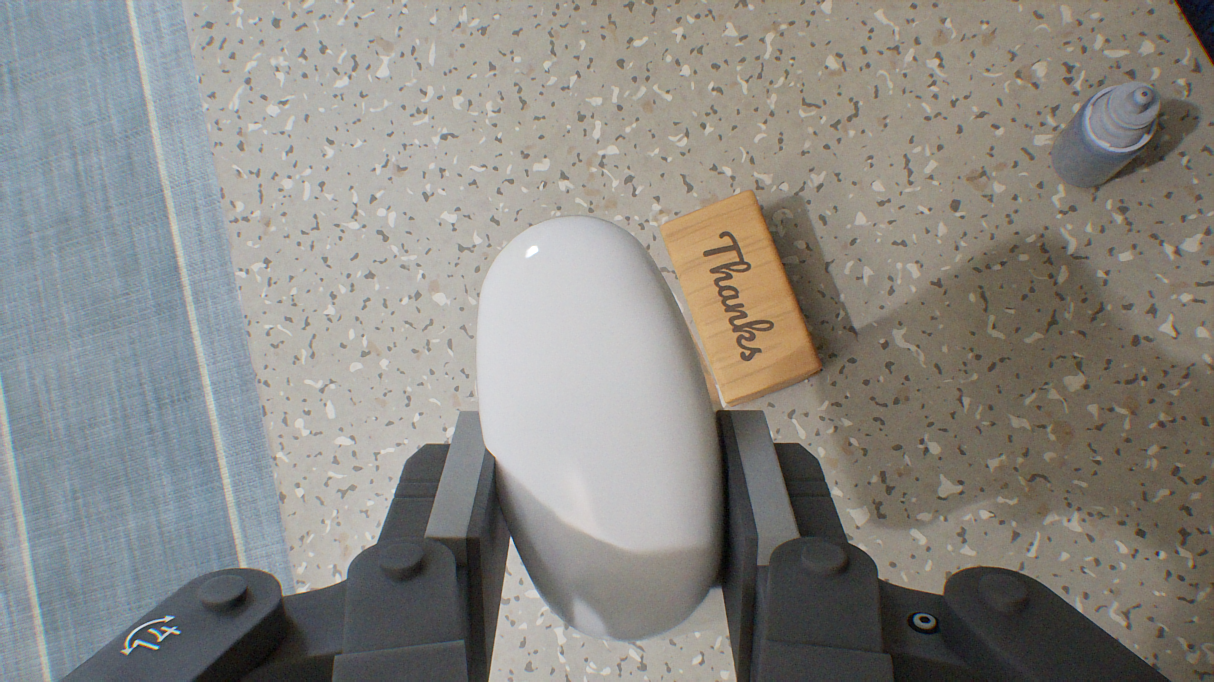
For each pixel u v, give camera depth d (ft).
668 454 0.461
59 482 4.571
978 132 1.187
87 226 4.662
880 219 1.196
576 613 0.465
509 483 0.475
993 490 1.148
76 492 4.554
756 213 1.107
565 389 0.471
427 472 0.496
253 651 0.370
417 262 1.282
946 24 1.204
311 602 0.407
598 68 1.267
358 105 1.314
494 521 0.478
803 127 1.220
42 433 4.606
